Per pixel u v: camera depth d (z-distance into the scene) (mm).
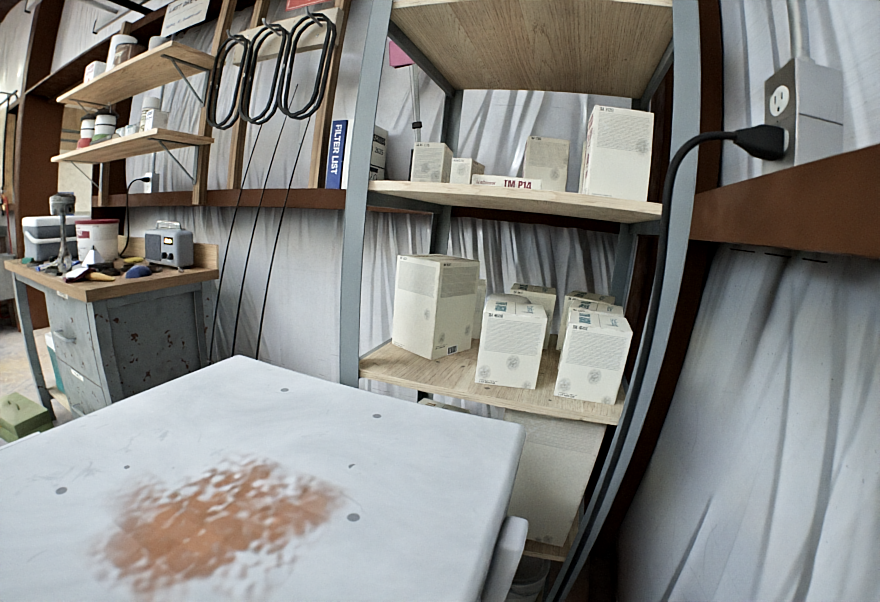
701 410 717
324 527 288
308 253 1383
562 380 586
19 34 2121
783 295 491
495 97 1081
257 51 995
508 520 350
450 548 281
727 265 743
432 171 647
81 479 258
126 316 976
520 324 594
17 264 1013
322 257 1363
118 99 1252
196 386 505
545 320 586
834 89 192
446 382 618
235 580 210
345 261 596
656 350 486
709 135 255
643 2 398
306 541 268
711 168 776
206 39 1359
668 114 780
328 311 1391
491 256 1189
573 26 507
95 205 1513
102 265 1009
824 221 169
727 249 762
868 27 243
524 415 607
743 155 655
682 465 731
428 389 606
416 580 243
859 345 296
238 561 229
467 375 654
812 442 335
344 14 969
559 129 1050
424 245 1249
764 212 249
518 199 531
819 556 247
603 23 479
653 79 635
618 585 895
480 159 1143
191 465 332
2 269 1934
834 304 359
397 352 736
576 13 464
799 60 197
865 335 289
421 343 720
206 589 194
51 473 248
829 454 296
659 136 836
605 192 521
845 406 294
